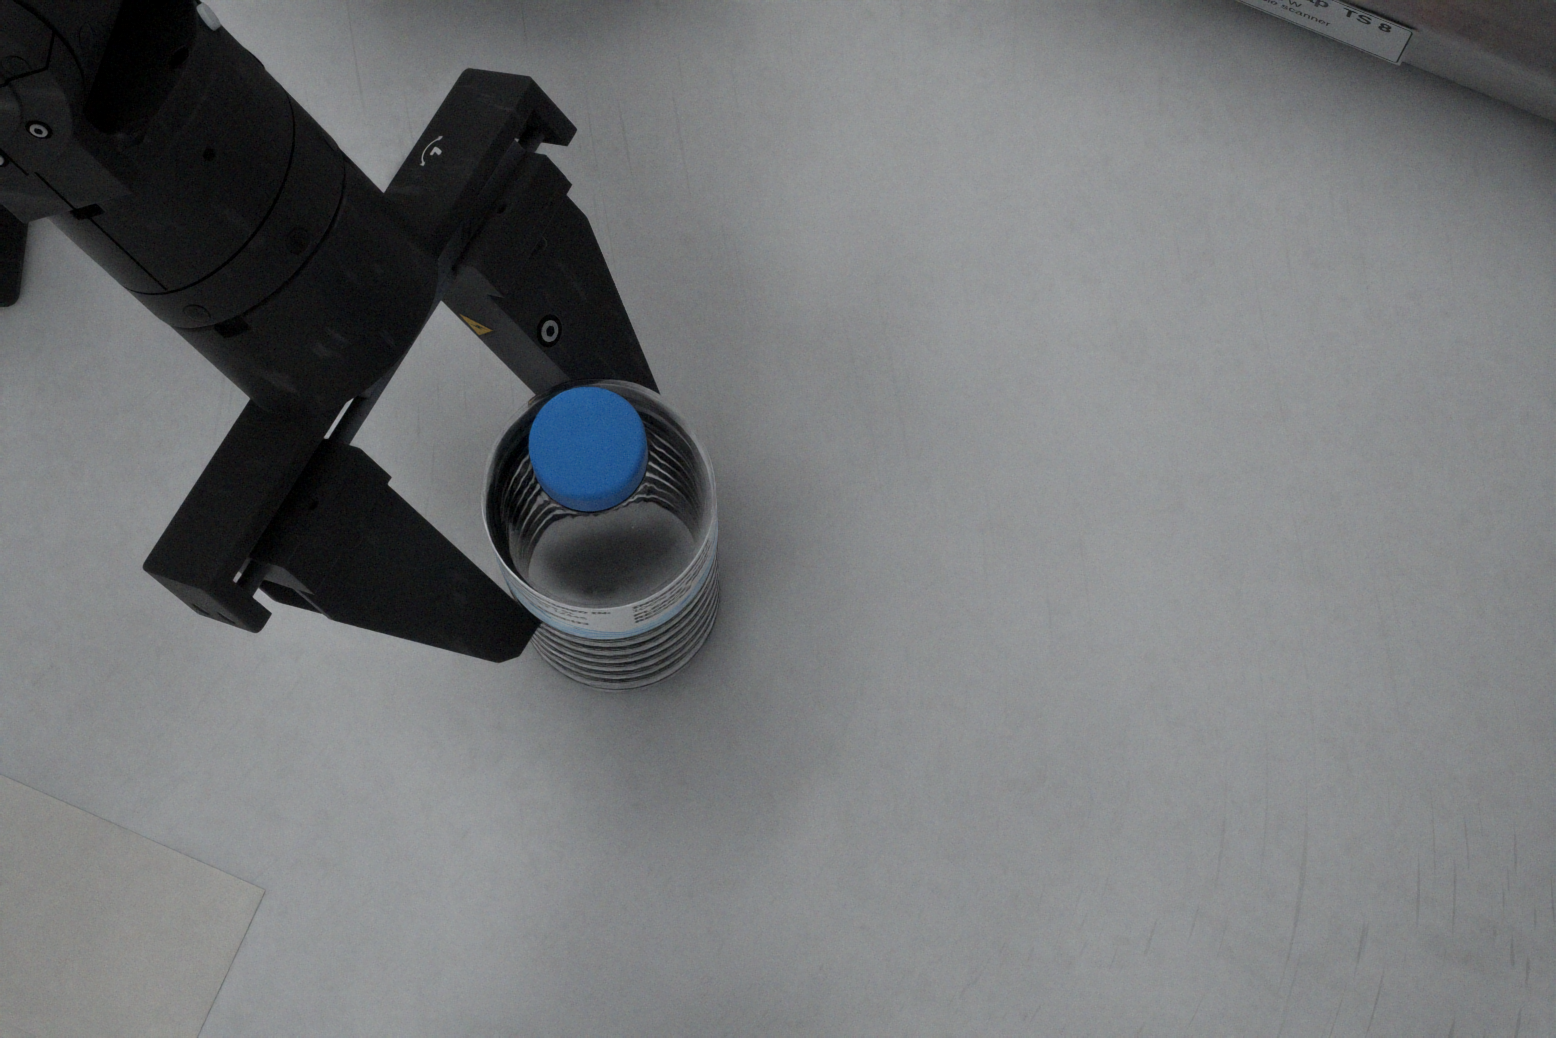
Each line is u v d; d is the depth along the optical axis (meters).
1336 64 0.929
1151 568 0.895
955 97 0.926
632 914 0.873
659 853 0.877
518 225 0.782
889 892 0.874
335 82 0.926
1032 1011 0.867
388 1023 0.866
